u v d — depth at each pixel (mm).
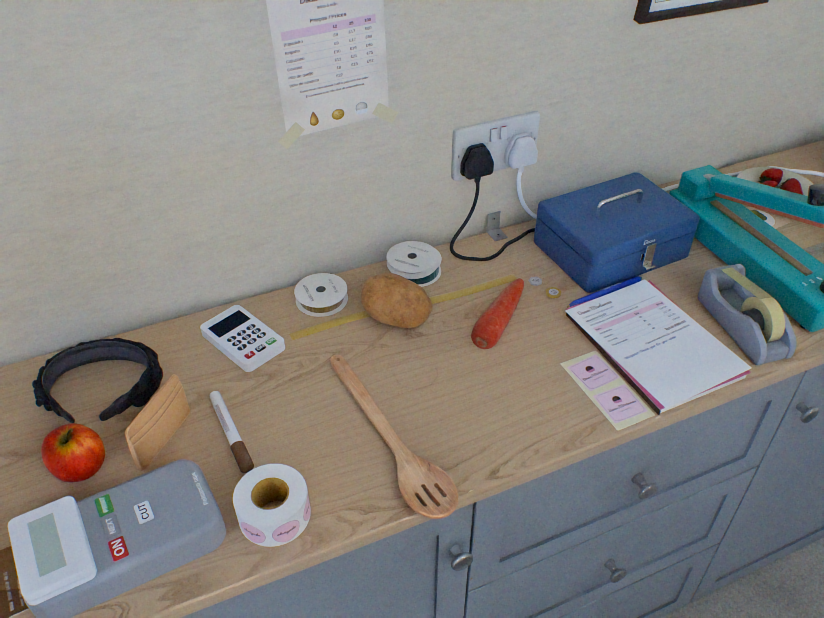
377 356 1035
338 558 846
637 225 1125
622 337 1039
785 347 1011
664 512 1153
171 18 855
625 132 1261
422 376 1006
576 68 1136
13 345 1032
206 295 1114
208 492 827
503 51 1065
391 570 923
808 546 1701
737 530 1344
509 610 1152
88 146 906
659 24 1149
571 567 1148
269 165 1024
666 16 1121
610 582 1242
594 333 1045
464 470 893
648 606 1417
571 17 1076
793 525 1480
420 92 1050
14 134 862
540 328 1074
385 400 975
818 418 1191
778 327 997
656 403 950
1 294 978
